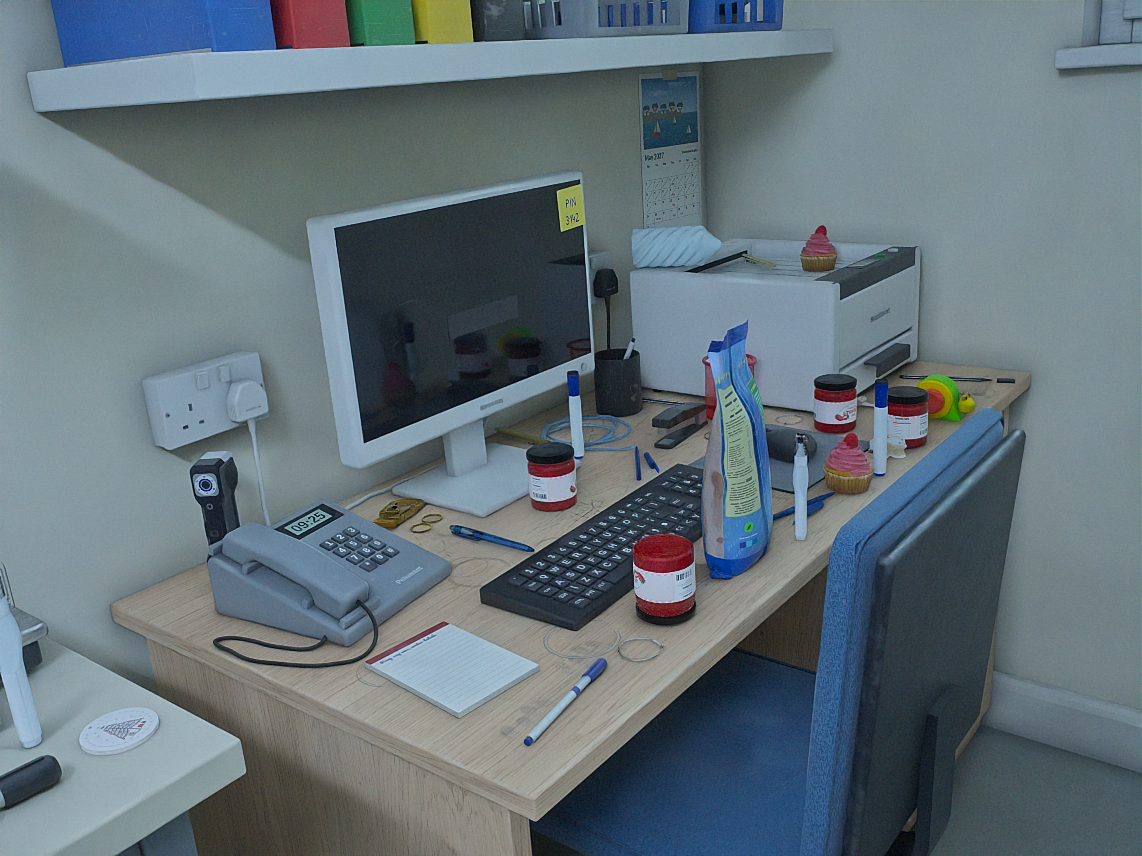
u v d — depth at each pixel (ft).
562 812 4.240
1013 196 6.015
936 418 5.555
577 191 5.250
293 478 4.806
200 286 4.300
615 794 4.249
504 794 2.948
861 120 6.421
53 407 3.897
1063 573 6.467
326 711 3.400
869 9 6.203
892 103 6.278
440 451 5.533
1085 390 6.080
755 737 4.570
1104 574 6.317
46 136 3.741
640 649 3.567
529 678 3.445
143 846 2.284
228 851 4.310
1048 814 6.192
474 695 3.331
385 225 4.314
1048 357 6.153
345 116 4.749
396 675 3.475
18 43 3.625
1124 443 6.034
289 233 4.602
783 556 4.153
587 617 3.743
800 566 4.062
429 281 4.551
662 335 6.167
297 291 4.679
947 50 6.005
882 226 6.532
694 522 4.387
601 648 3.591
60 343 3.884
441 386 4.699
